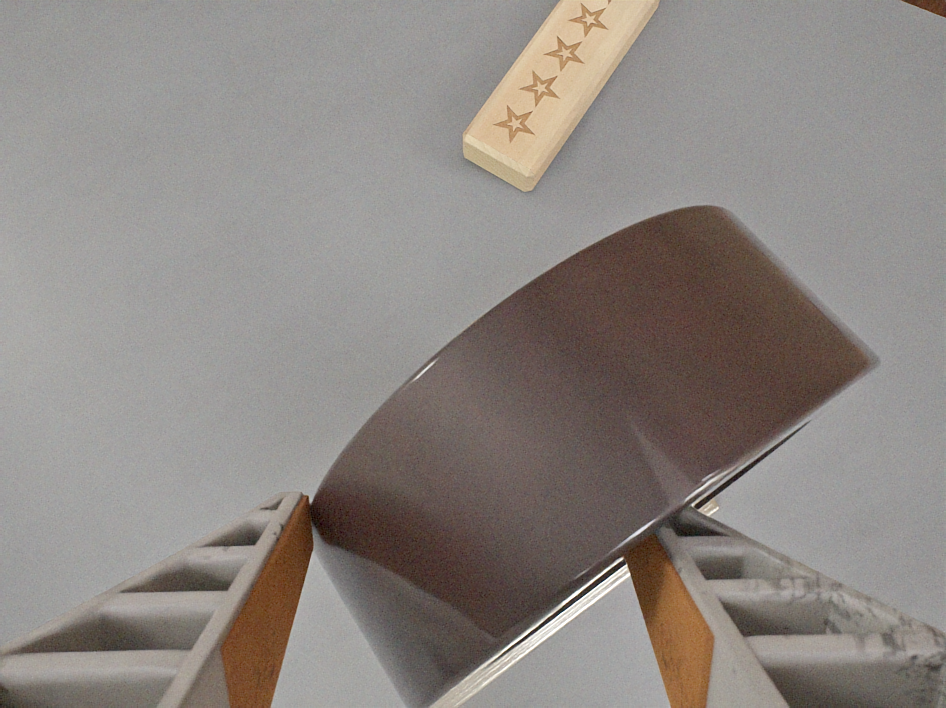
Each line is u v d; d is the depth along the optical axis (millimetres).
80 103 383
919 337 337
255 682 90
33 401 362
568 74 336
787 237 347
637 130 360
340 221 364
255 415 353
